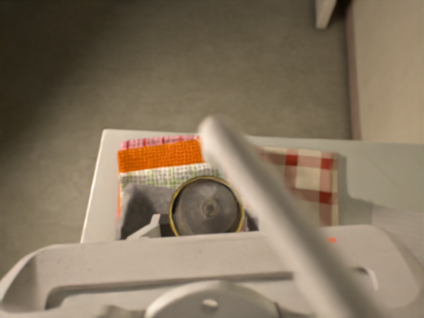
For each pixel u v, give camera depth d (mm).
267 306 119
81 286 146
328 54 1351
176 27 1461
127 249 170
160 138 479
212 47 1410
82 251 171
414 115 785
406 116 823
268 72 1347
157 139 478
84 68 1432
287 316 120
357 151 461
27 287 143
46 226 1218
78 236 1196
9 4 1591
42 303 135
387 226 425
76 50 1467
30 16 1555
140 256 163
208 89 1346
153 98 1354
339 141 468
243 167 54
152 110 1337
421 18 777
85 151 1303
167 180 431
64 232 1205
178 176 430
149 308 125
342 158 460
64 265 160
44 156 1312
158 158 460
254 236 173
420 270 140
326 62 1339
